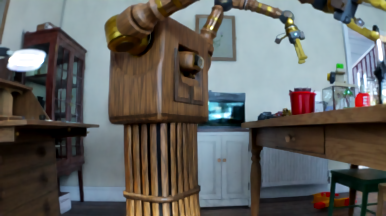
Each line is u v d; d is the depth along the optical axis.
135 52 0.822
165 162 0.890
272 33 2.797
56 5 2.366
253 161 1.728
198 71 0.962
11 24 1.611
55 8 2.358
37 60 1.110
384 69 0.708
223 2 1.130
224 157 2.499
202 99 1.031
